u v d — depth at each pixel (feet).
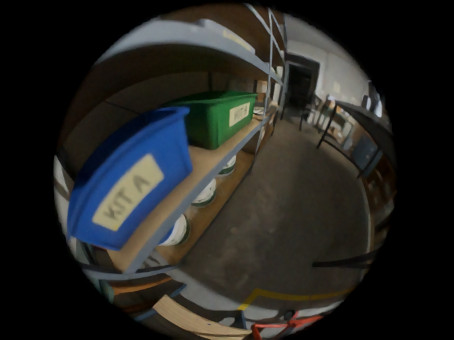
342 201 1.865
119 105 0.515
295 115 7.898
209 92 1.380
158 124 0.330
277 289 0.858
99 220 0.177
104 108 0.339
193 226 1.446
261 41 0.528
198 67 0.786
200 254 1.481
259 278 1.118
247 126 1.359
